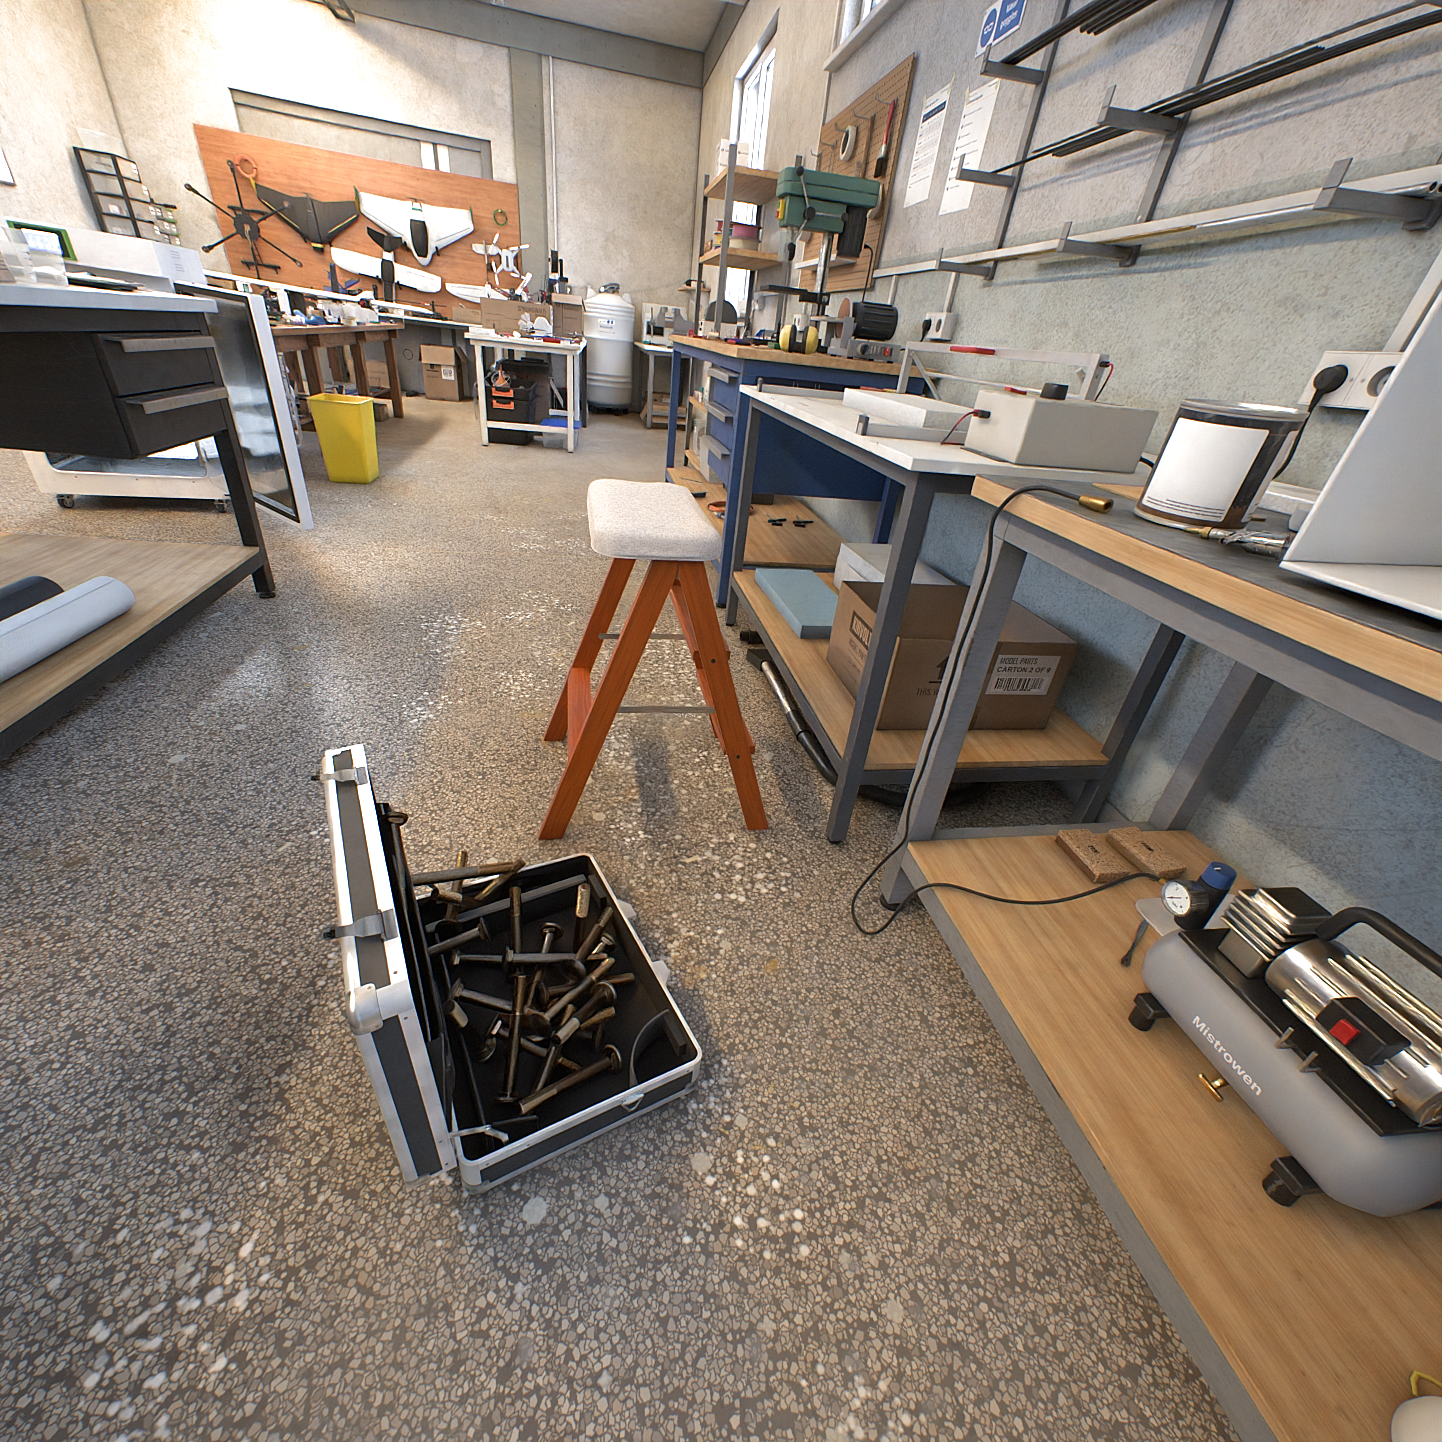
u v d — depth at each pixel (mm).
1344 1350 635
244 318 2383
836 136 3188
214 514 3001
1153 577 650
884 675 1245
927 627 1773
